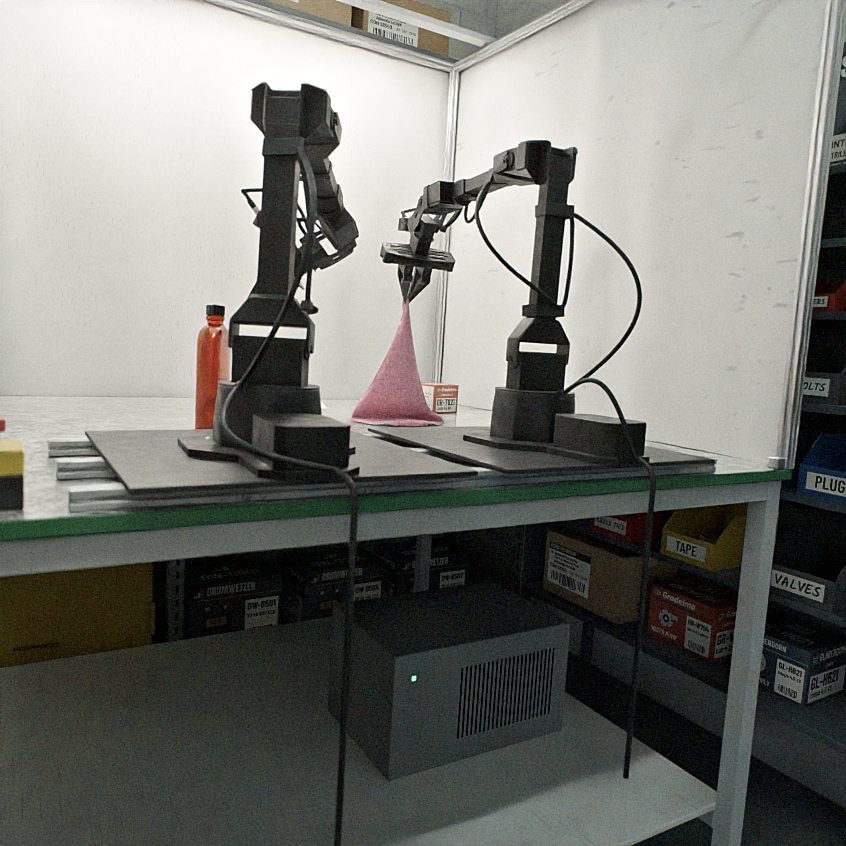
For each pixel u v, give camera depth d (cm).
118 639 182.8
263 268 87.4
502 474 89.2
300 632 188.2
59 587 174.0
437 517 84.7
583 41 162.2
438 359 211.7
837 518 164.8
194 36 169.5
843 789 164.8
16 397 155.1
